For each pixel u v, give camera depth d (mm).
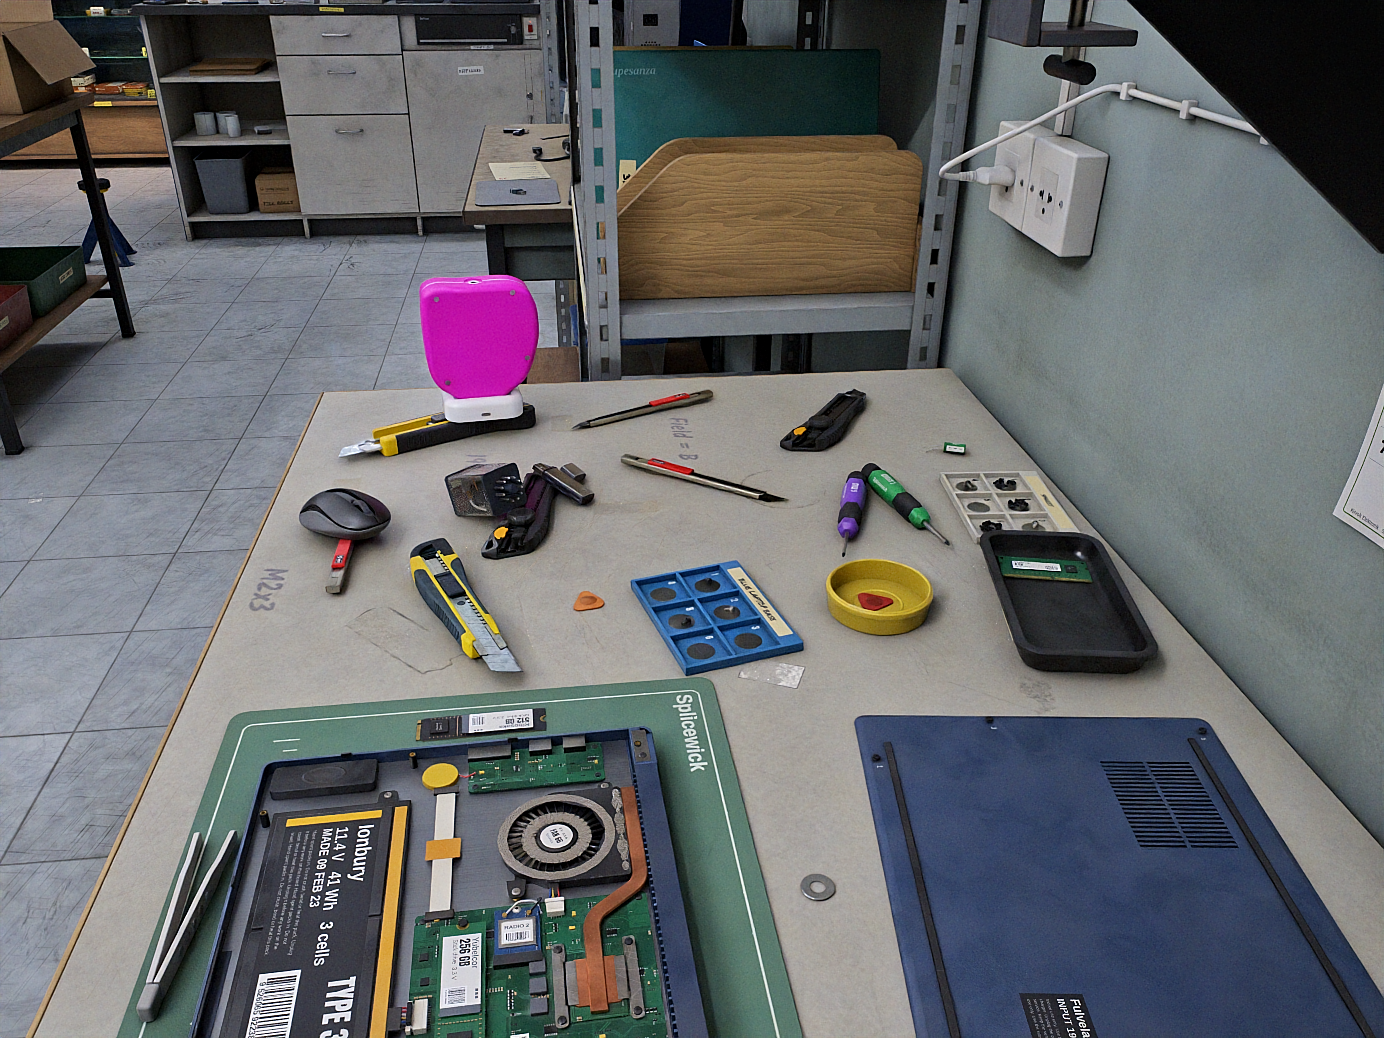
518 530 903
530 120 4511
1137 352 868
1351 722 649
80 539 2430
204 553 2380
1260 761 673
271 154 5012
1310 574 678
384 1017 493
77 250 3352
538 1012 498
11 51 2866
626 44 2563
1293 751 681
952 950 544
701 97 1349
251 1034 485
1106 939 551
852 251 1277
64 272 3268
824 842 612
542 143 2473
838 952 547
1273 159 693
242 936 539
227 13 4222
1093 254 931
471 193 2028
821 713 711
